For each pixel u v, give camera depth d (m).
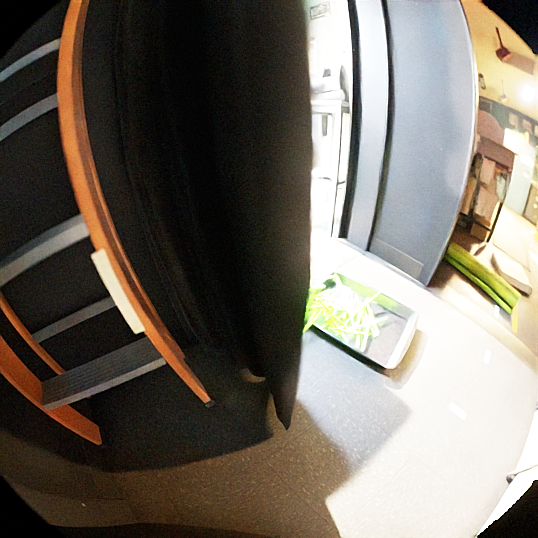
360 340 0.714
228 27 0.065
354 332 0.719
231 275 0.346
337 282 0.946
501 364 0.478
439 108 0.508
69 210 0.307
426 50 0.368
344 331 0.721
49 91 0.140
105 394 0.514
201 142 0.216
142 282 0.503
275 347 0.236
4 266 0.133
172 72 0.154
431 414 0.441
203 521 0.237
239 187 0.133
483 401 0.396
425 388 0.521
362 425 0.471
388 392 0.542
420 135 0.650
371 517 0.219
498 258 0.991
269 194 0.122
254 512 0.277
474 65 0.245
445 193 0.675
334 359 0.666
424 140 0.646
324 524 0.231
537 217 1.903
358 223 1.132
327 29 1.238
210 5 0.057
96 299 0.434
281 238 0.136
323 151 2.276
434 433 0.384
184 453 0.410
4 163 0.141
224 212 0.281
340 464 0.383
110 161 0.321
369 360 0.639
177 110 0.186
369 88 0.690
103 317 0.466
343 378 0.606
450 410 0.427
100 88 0.218
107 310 0.467
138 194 0.325
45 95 0.139
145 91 0.210
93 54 0.154
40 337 0.310
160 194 0.323
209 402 0.522
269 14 0.054
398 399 0.515
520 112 1.312
